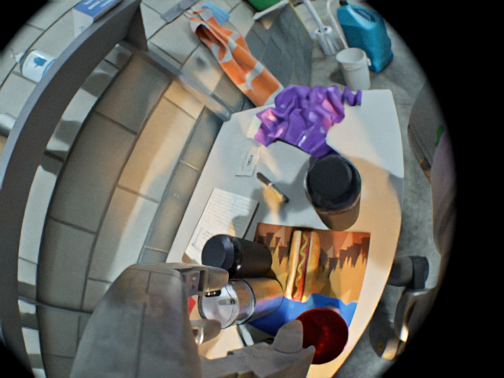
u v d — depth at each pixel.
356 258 0.231
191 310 0.486
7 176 0.177
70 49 0.188
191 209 0.708
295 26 1.267
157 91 0.579
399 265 0.239
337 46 1.165
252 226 0.456
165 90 0.603
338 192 0.178
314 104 0.358
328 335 0.185
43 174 0.386
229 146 0.674
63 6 0.215
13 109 0.264
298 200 0.380
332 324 0.207
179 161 0.701
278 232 0.390
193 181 0.754
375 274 0.190
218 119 0.783
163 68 0.520
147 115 0.578
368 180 0.256
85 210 0.497
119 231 0.584
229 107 0.820
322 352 0.143
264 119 0.480
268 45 0.956
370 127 0.269
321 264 0.283
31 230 0.371
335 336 0.166
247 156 0.551
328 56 1.335
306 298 0.248
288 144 0.458
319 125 0.345
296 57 1.263
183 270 0.111
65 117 0.399
